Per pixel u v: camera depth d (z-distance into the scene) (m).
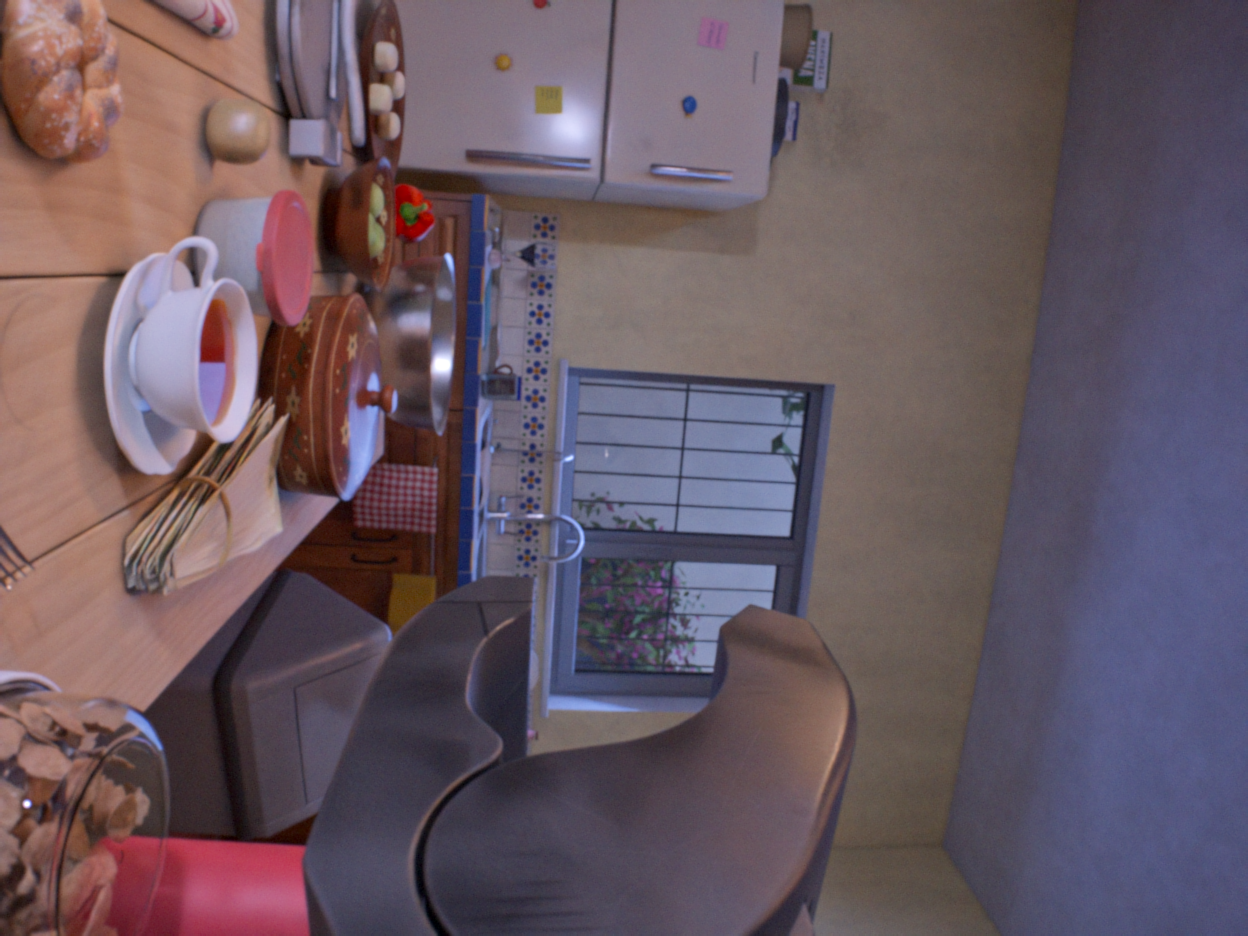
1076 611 2.902
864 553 3.398
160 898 0.289
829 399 3.297
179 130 0.568
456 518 2.636
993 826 3.328
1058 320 3.106
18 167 0.392
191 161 0.593
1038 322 3.242
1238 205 2.226
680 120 2.324
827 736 0.136
